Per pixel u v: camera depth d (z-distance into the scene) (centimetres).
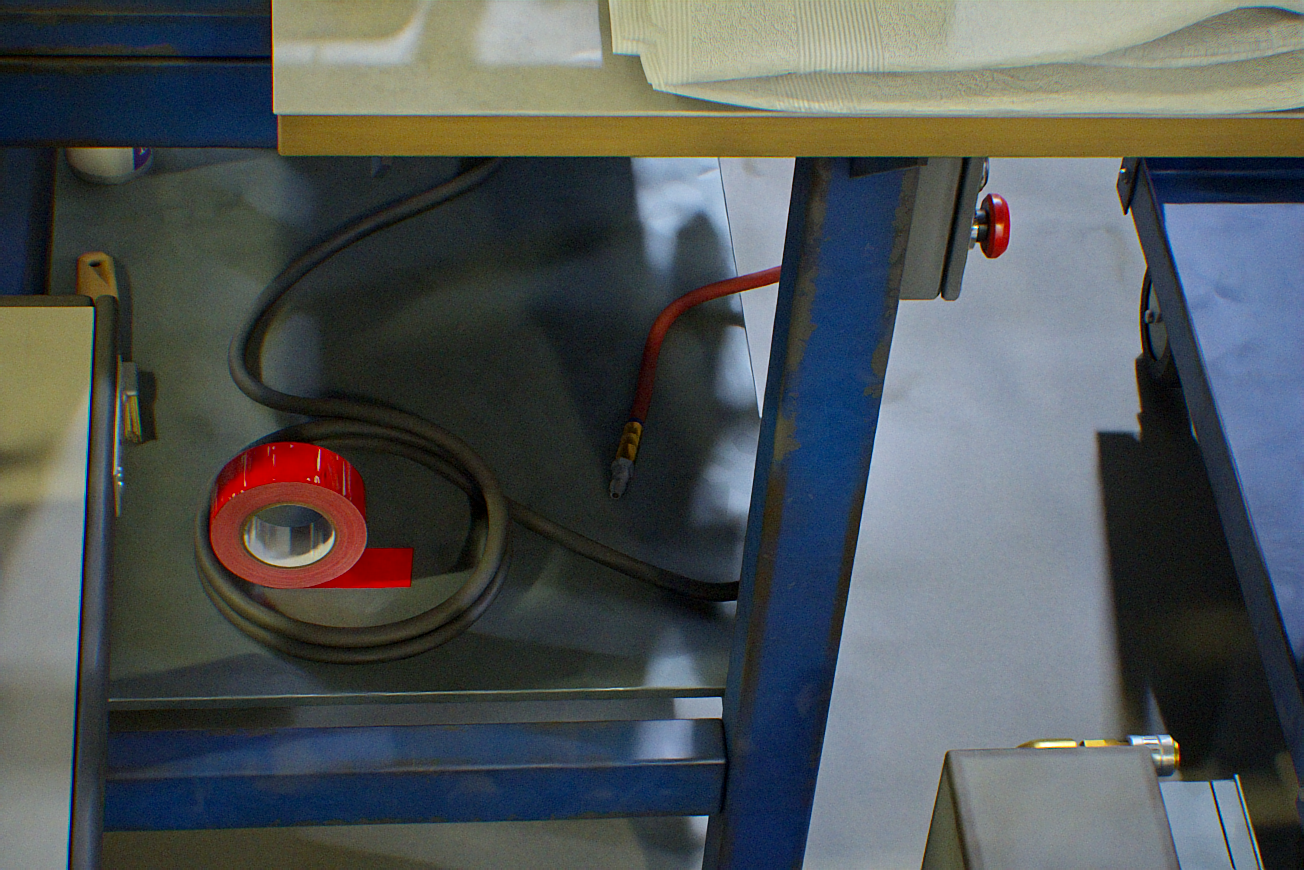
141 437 226.3
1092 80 153.5
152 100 167.4
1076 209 294.0
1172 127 154.5
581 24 154.4
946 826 181.0
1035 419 273.9
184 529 220.5
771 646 202.3
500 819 213.7
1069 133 154.1
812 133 152.4
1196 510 267.8
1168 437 273.8
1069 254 289.5
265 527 217.5
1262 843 243.3
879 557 260.9
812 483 191.9
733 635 209.0
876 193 175.8
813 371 185.2
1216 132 155.0
